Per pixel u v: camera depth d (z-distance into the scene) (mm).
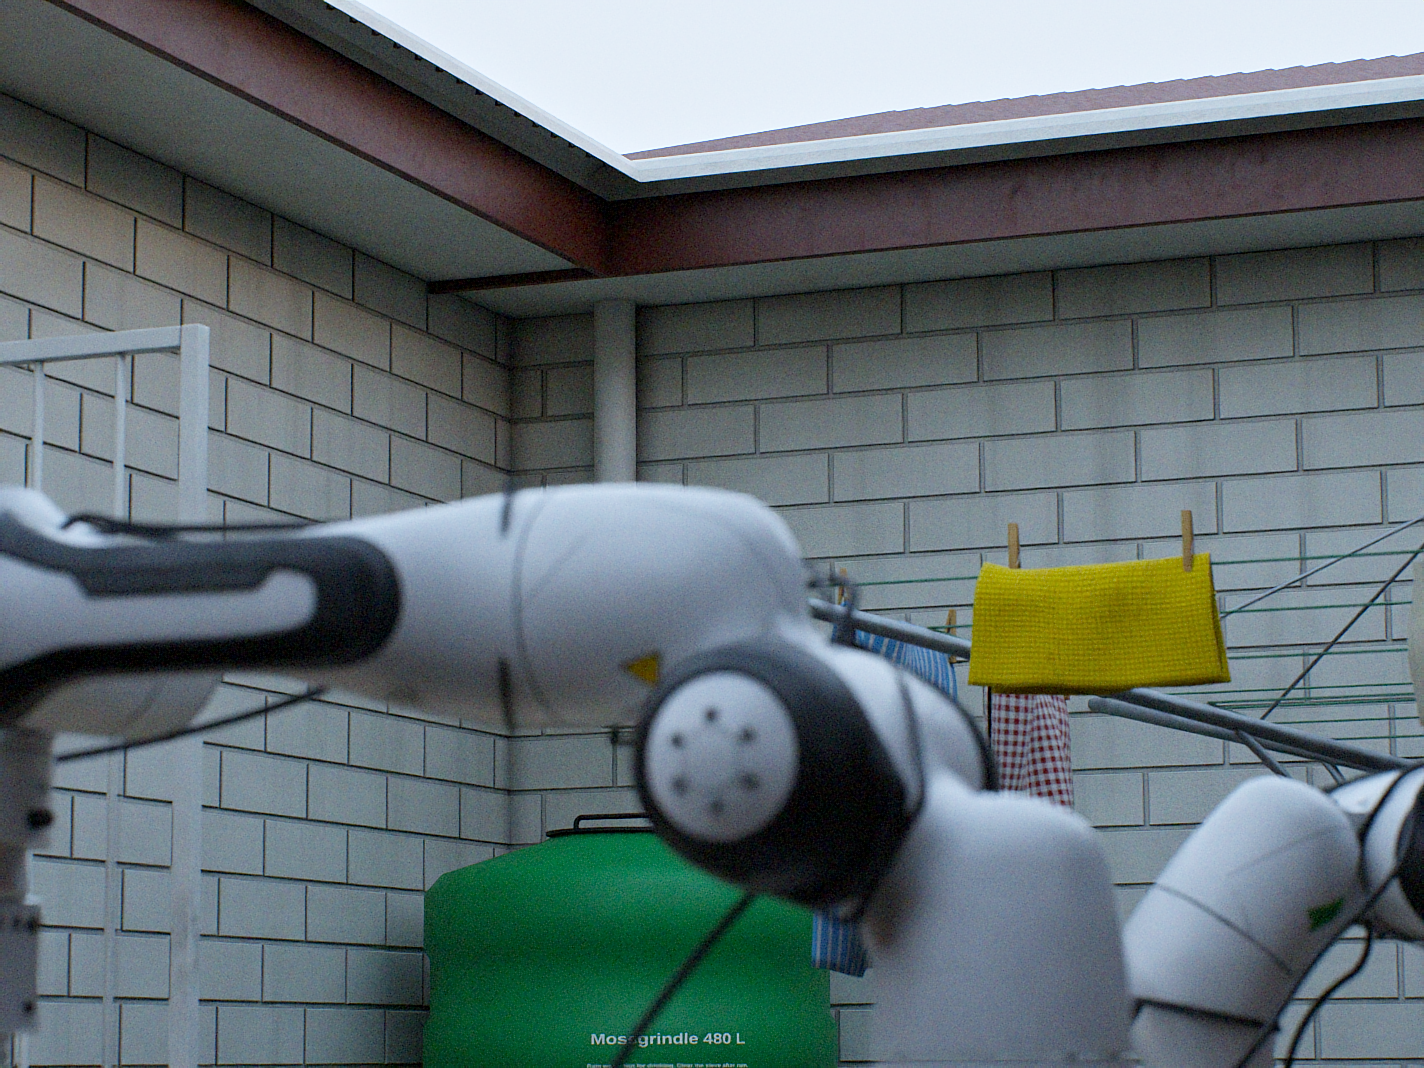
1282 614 6348
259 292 6064
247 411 6000
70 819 5421
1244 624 6372
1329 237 6349
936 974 1456
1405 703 6249
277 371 6107
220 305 5936
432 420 6658
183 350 4067
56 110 5458
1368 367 6350
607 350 6827
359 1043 6236
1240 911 2188
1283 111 5971
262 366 6058
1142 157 6173
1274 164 6081
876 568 6653
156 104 5427
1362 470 6334
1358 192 6018
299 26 5451
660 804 1471
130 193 5687
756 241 6430
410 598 1577
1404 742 6234
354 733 6289
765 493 6759
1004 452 6588
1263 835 2206
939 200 6305
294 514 6136
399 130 5766
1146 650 3935
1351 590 6306
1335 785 2311
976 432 6615
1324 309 6395
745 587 1543
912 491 6647
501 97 5878
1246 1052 2067
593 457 6907
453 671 1582
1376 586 6297
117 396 4100
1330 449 6356
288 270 6166
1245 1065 2066
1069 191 6215
